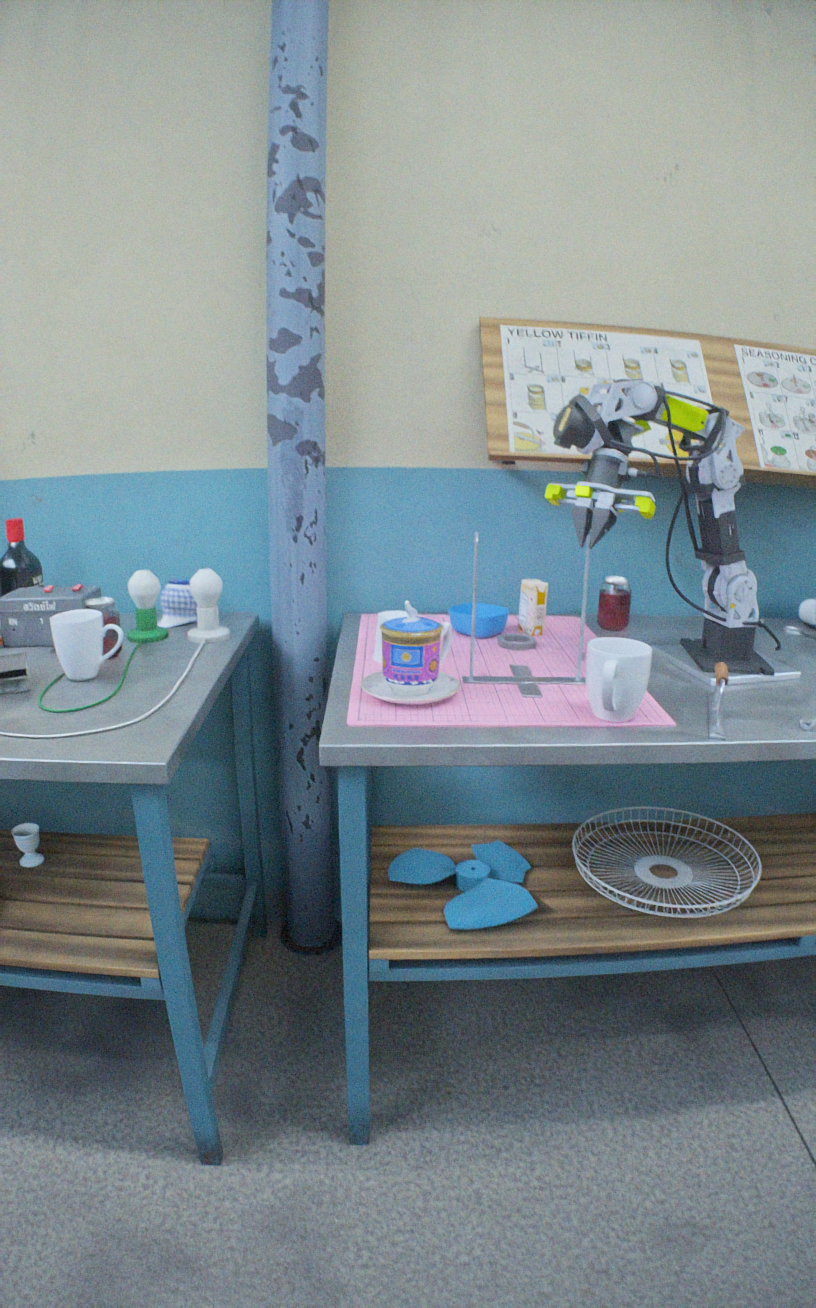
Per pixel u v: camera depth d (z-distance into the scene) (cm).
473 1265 100.4
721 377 142.1
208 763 176.1
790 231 138.0
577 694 113.9
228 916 189.8
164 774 91.2
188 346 146.7
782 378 142.5
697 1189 110.8
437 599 164.3
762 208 136.6
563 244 140.6
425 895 123.5
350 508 158.0
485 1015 157.5
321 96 122.9
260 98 130.0
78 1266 95.6
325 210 132.9
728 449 112.8
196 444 153.2
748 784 179.5
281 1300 93.9
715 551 121.0
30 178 133.5
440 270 142.5
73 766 90.8
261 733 173.8
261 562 161.4
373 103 130.8
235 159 134.3
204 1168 117.6
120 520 158.0
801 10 119.6
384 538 160.0
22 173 133.0
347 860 104.5
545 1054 145.7
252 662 168.4
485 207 138.2
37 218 136.5
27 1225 101.4
